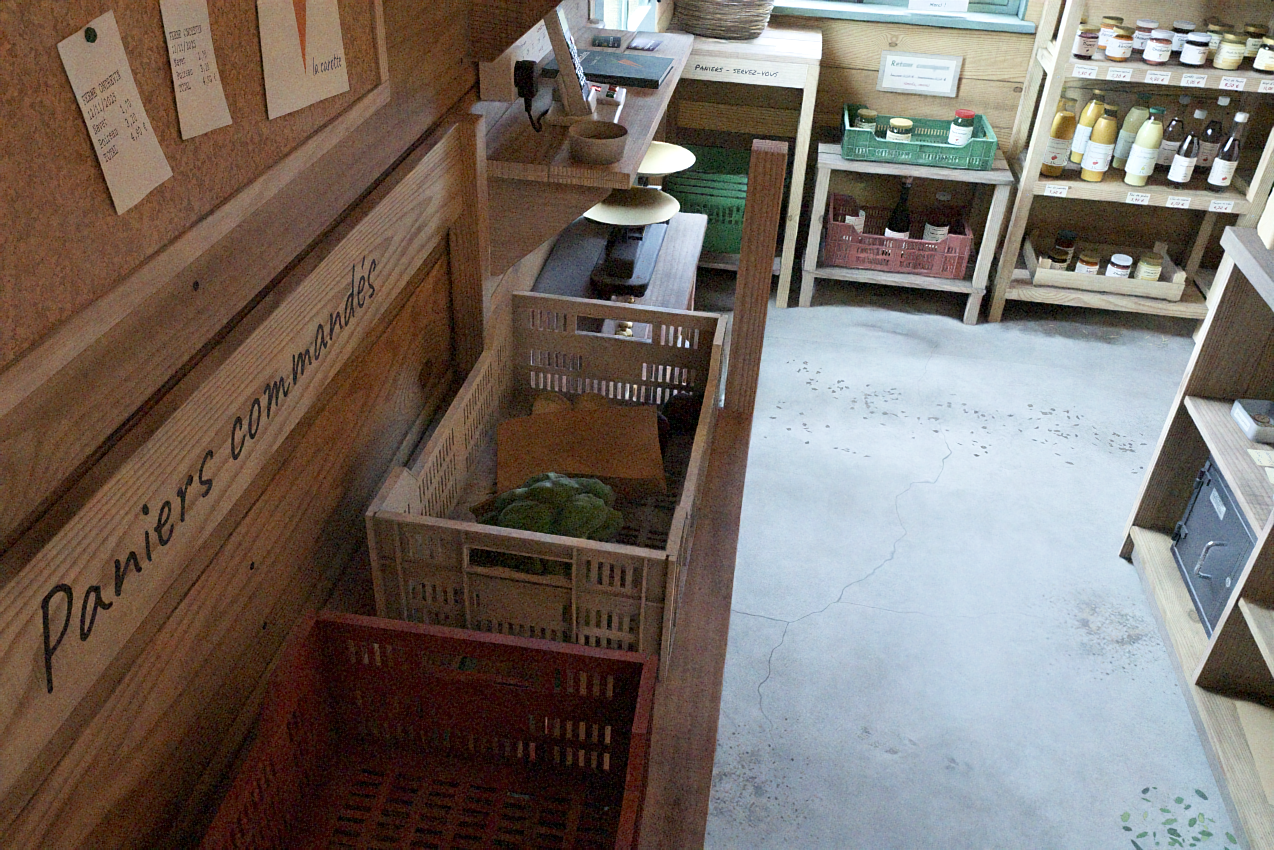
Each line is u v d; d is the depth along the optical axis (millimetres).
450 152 1311
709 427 1374
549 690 886
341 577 1169
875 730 2214
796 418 3224
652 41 2047
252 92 820
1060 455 3112
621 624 1106
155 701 824
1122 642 2465
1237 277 2285
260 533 973
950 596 2575
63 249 622
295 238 970
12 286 583
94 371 696
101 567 685
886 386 3408
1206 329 2366
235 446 846
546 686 884
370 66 1046
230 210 797
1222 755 2065
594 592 1003
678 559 1005
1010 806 2069
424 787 926
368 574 1175
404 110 1210
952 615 2519
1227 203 3465
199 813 918
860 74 3787
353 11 990
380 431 1262
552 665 869
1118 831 2031
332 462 1124
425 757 953
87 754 742
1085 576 2659
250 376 857
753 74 3412
